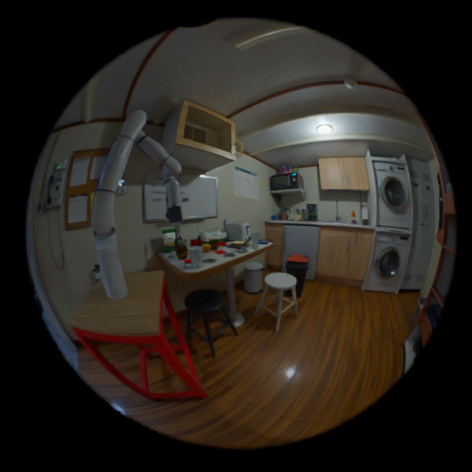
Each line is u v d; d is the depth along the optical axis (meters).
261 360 0.679
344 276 1.473
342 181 1.513
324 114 0.674
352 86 0.228
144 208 0.872
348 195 1.723
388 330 0.446
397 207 0.824
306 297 1.443
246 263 1.774
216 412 0.227
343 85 0.281
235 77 0.442
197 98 0.619
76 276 0.404
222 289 1.618
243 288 1.799
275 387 0.423
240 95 0.635
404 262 0.794
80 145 0.288
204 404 0.281
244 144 1.503
